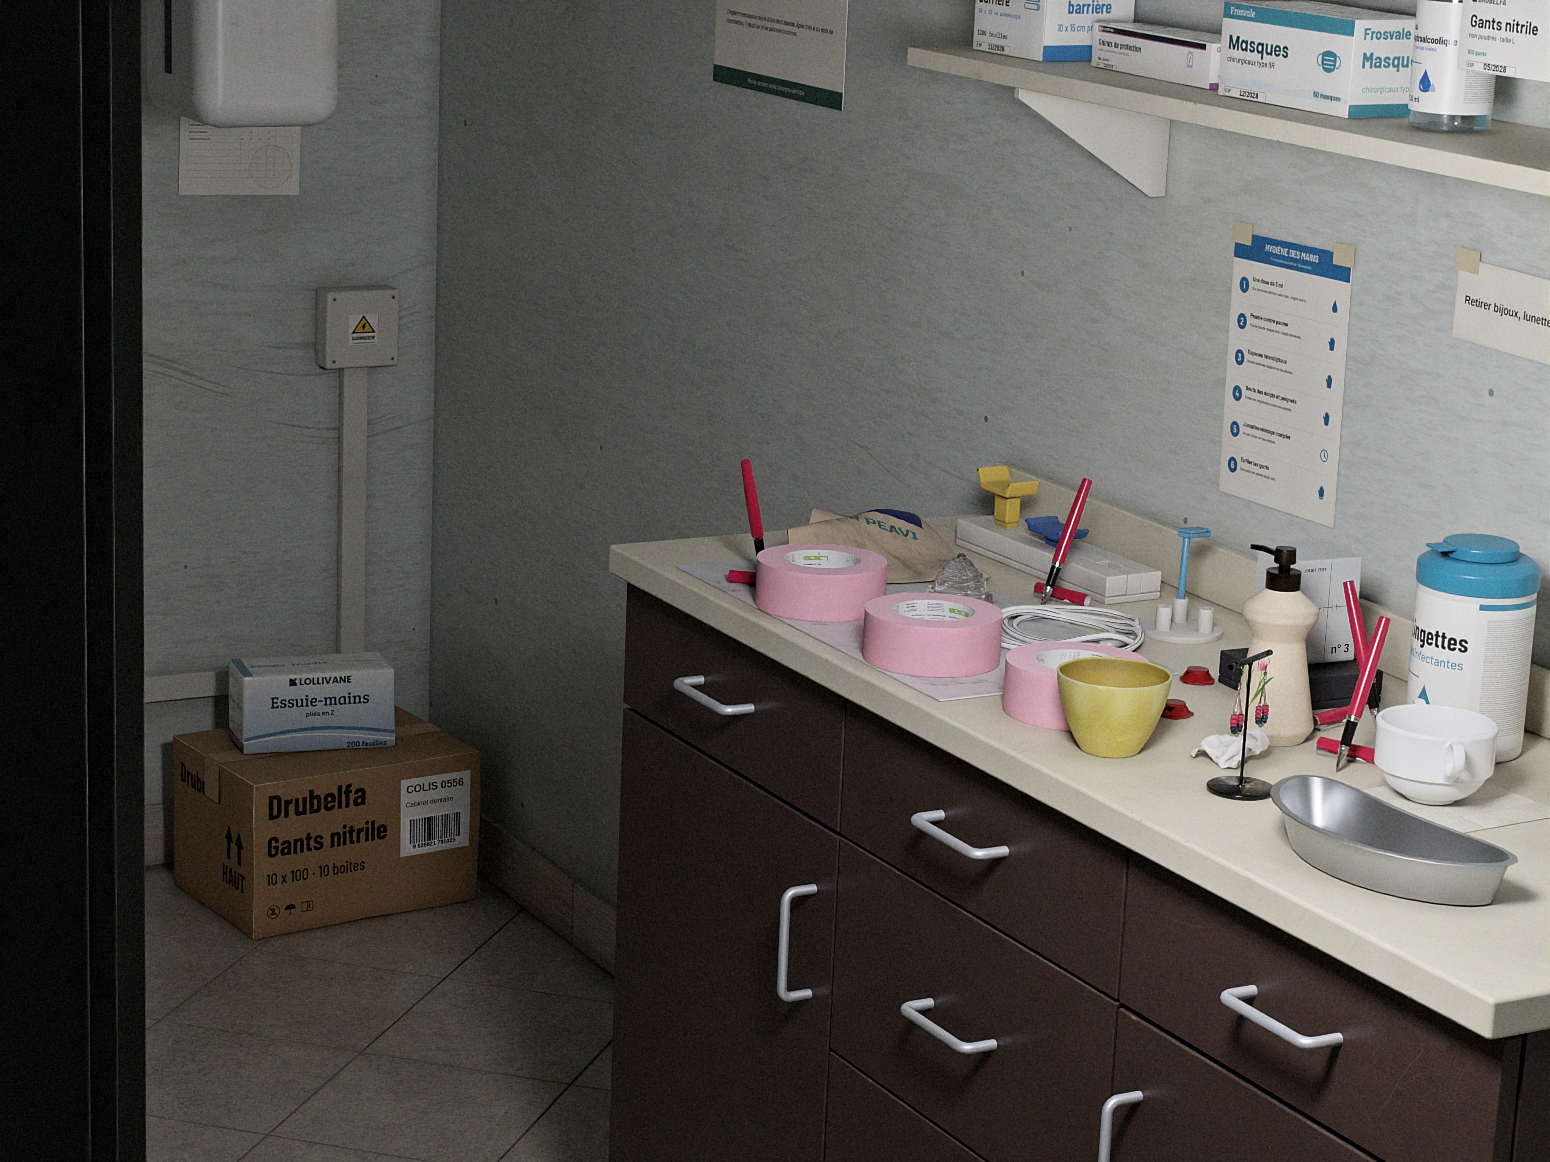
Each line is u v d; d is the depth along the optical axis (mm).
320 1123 4333
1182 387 3538
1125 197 3602
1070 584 3516
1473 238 3114
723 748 3478
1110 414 3660
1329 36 3034
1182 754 2963
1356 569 3124
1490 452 3118
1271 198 3378
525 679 5093
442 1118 4365
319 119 4302
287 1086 4445
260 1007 4712
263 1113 4356
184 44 4244
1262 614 2969
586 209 4773
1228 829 2762
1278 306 3378
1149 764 2930
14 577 1064
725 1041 3528
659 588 3533
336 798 4994
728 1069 3528
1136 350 3607
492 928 5058
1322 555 3121
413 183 5216
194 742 5098
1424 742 2804
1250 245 3409
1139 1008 2841
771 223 4298
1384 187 3221
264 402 5183
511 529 5094
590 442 4824
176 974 4821
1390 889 2613
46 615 1072
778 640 3311
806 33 4173
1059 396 3745
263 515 5226
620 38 4634
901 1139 3217
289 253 5145
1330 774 2923
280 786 4935
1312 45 3055
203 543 5189
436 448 5325
